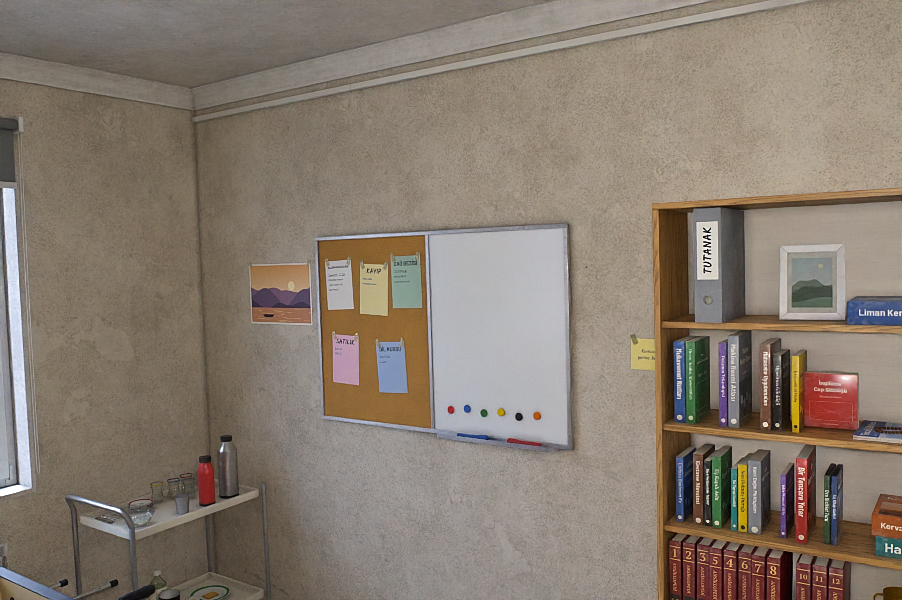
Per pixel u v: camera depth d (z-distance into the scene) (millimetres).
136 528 3039
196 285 3738
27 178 3041
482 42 2763
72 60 3043
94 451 3285
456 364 2911
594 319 2597
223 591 3502
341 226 3219
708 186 2357
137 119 3460
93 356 3283
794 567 2257
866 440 1912
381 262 3090
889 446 1859
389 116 3043
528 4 2558
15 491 3011
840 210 2135
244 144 3529
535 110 2677
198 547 3743
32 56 2960
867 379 2120
